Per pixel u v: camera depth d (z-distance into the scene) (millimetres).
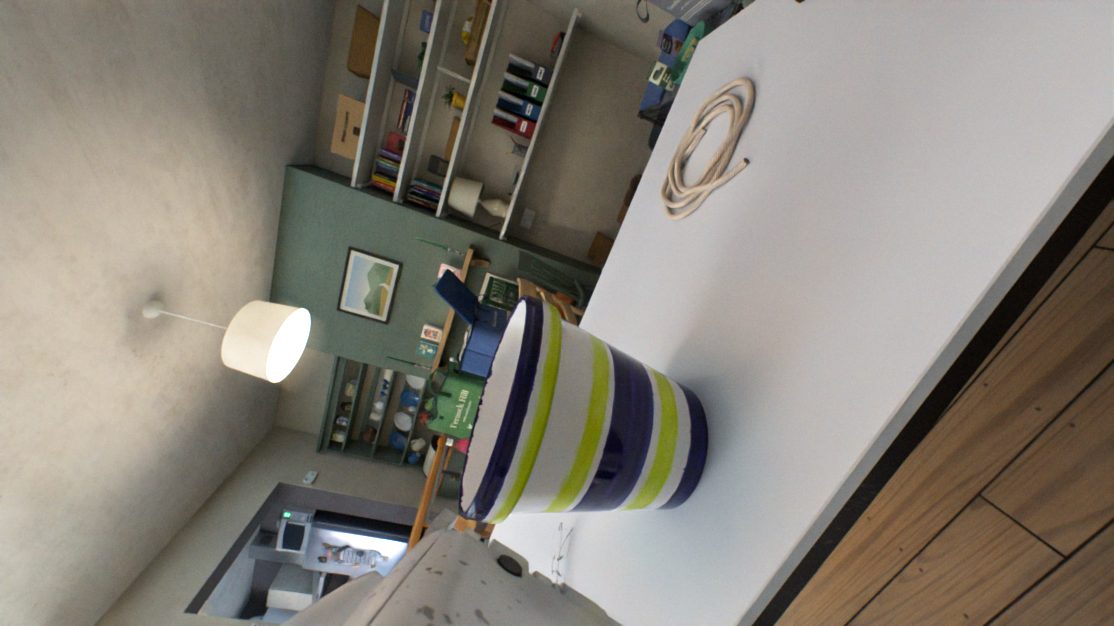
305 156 2651
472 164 2871
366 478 3441
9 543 1461
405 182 2716
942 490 826
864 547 930
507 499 371
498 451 351
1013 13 293
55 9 1102
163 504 2316
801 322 392
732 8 1301
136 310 1693
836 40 468
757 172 538
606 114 2822
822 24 502
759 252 484
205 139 1769
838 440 321
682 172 775
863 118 395
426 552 71
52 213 1256
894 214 334
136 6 1308
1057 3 269
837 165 409
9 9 1011
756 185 531
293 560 4059
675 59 1694
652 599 477
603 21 2349
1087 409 675
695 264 620
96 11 1200
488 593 61
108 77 1292
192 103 1642
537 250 2959
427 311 2922
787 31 574
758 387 419
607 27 2410
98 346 1567
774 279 445
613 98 2785
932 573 801
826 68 470
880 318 318
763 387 413
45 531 1595
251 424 3121
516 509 408
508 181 2941
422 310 2916
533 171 2929
